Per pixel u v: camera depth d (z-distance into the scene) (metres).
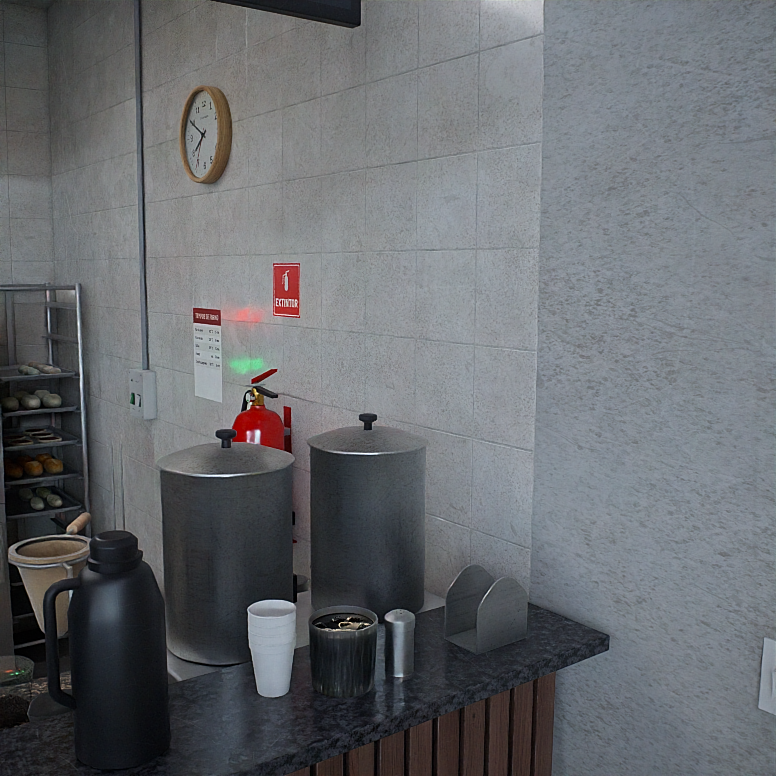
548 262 1.673
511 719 1.620
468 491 1.906
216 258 2.796
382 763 1.430
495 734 1.588
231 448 1.556
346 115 2.166
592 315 1.597
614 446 1.579
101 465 3.856
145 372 3.247
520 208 1.719
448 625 1.548
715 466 1.416
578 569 1.669
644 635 1.555
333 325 2.282
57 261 4.161
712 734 1.454
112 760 1.114
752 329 1.346
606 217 1.555
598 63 1.541
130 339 3.457
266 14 2.440
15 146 4.036
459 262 1.874
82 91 3.713
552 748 1.692
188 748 1.180
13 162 4.039
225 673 1.406
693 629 1.471
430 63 1.899
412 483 1.687
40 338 4.203
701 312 1.416
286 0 1.229
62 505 3.976
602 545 1.618
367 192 2.120
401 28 1.969
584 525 1.650
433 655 1.480
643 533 1.541
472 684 1.375
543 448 1.720
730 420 1.388
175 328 3.095
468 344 1.872
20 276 4.116
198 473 1.451
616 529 1.589
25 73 4.025
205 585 1.479
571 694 1.707
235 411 2.768
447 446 1.951
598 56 1.540
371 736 1.252
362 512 1.653
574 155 1.602
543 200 1.671
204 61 2.768
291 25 2.339
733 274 1.365
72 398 4.124
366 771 1.411
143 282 3.264
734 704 1.416
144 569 1.140
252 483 1.473
